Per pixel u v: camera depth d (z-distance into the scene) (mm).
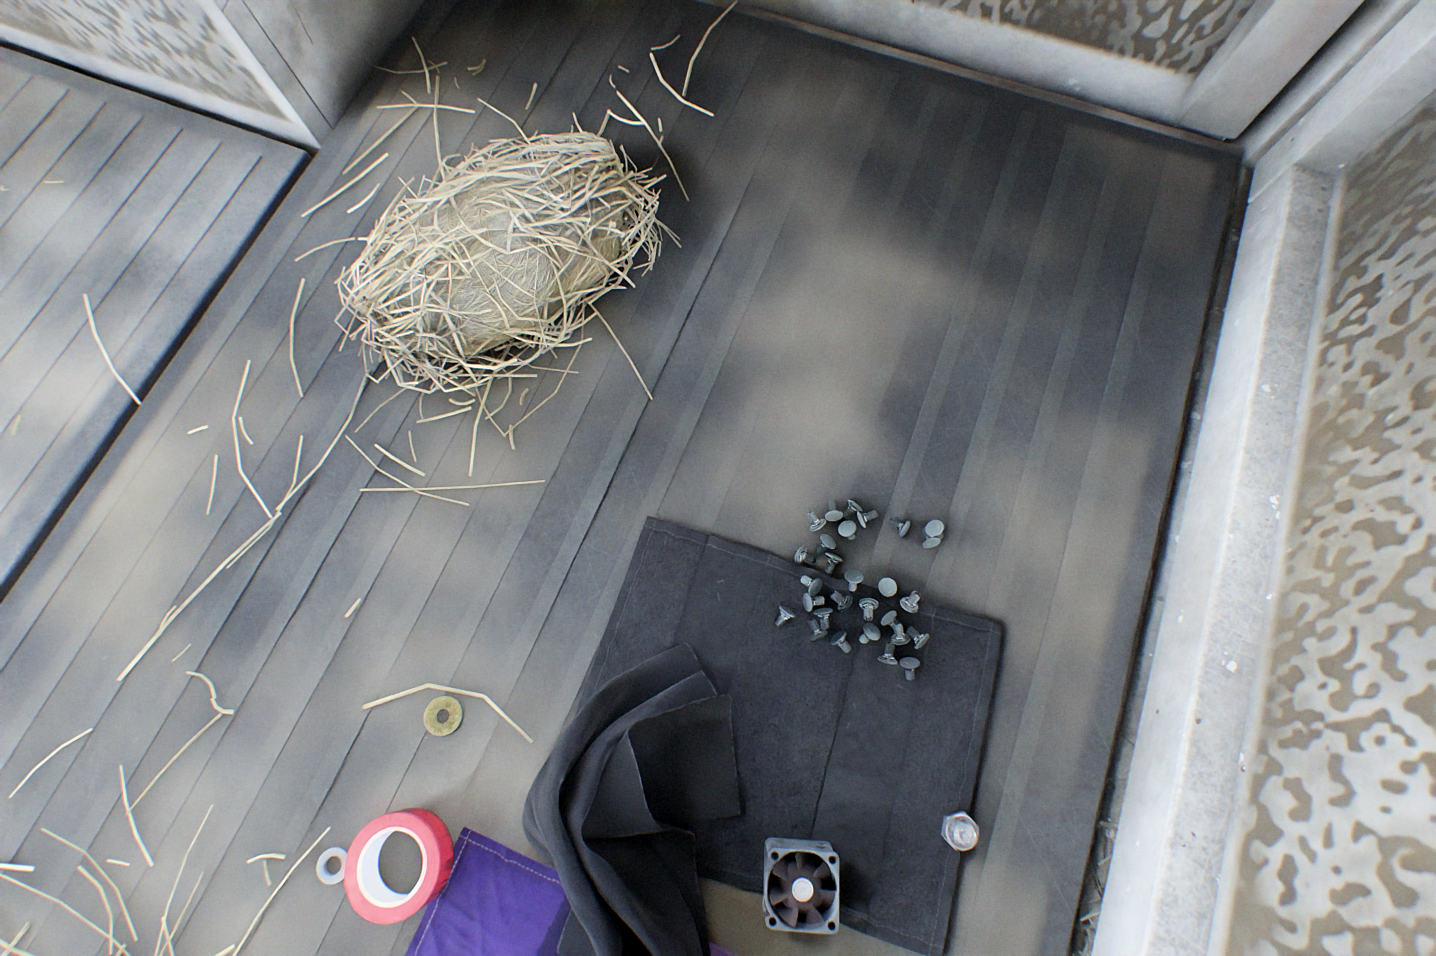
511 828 423
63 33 592
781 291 535
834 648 448
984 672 442
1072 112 583
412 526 483
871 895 405
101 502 491
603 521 482
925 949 397
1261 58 525
